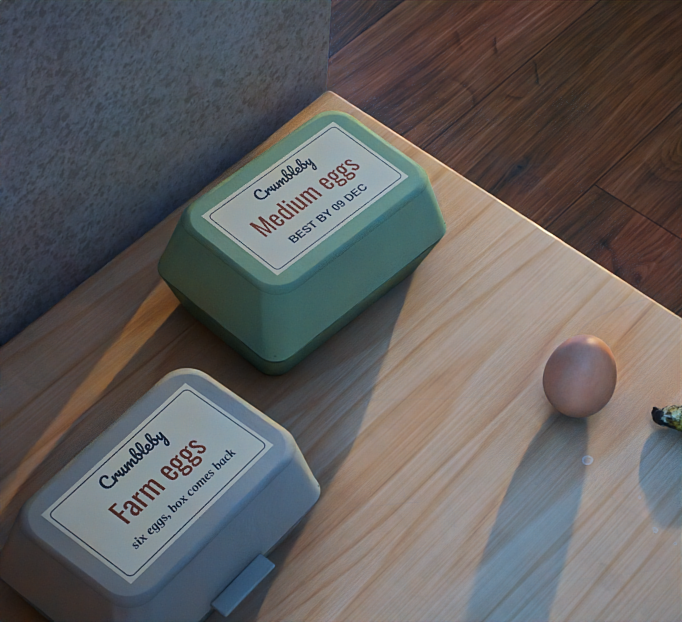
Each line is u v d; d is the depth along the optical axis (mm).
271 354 1109
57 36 1062
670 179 2382
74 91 1103
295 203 1130
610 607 1058
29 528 981
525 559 1075
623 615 1055
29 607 1039
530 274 1207
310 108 1290
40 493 995
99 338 1158
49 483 1000
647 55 2521
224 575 1006
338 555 1070
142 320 1168
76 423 1117
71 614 985
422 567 1068
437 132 2412
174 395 1038
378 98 2445
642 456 1124
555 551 1079
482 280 1202
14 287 1163
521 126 2426
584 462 1119
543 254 1218
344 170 1149
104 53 1106
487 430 1129
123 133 1167
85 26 1078
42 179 1125
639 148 2413
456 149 2395
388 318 1179
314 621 1043
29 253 1156
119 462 1008
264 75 1263
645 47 2531
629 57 2517
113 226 1215
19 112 1072
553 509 1097
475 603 1055
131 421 1026
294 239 1113
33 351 1149
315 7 1268
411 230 1152
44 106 1088
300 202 1131
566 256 1218
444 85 2466
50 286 1194
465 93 2459
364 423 1128
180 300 1161
